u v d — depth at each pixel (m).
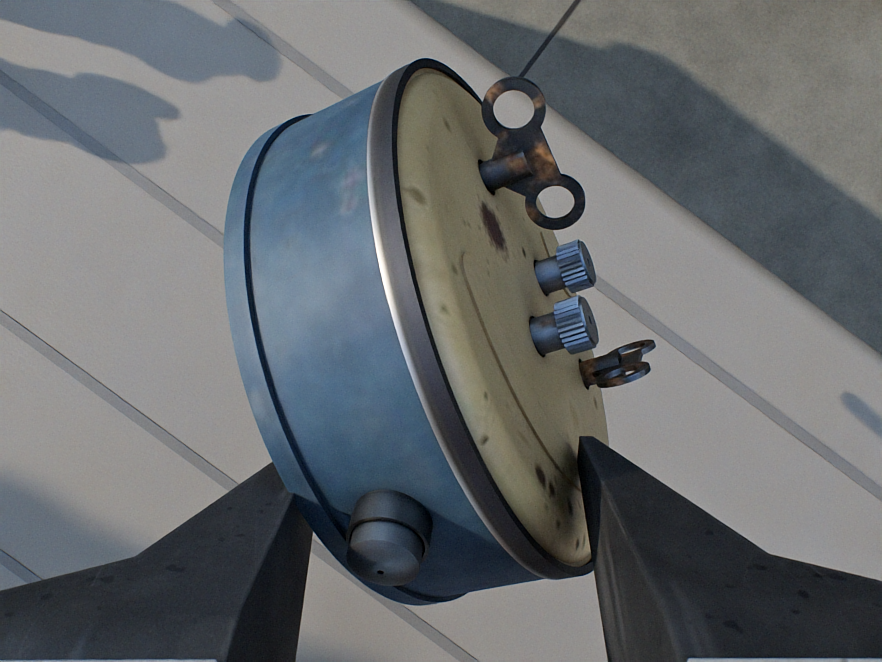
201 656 0.079
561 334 0.132
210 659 0.079
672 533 0.100
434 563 0.121
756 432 0.336
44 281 0.332
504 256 0.134
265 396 0.111
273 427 0.111
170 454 0.333
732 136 0.918
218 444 0.333
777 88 0.918
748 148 0.918
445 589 0.131
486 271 0.123
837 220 0.920
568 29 0.914
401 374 0.104
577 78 0.915
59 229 0.332
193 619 0.083
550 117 0.336
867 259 0.921
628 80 0.916
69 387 0.332
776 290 0.337
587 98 0.915
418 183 0.110
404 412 0.105
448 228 0.114
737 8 0.917
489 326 0.115
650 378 0.336
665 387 0.336
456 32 0.913
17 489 0.332
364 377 0.106
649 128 0.917
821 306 0.921
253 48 0.332
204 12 0.332
